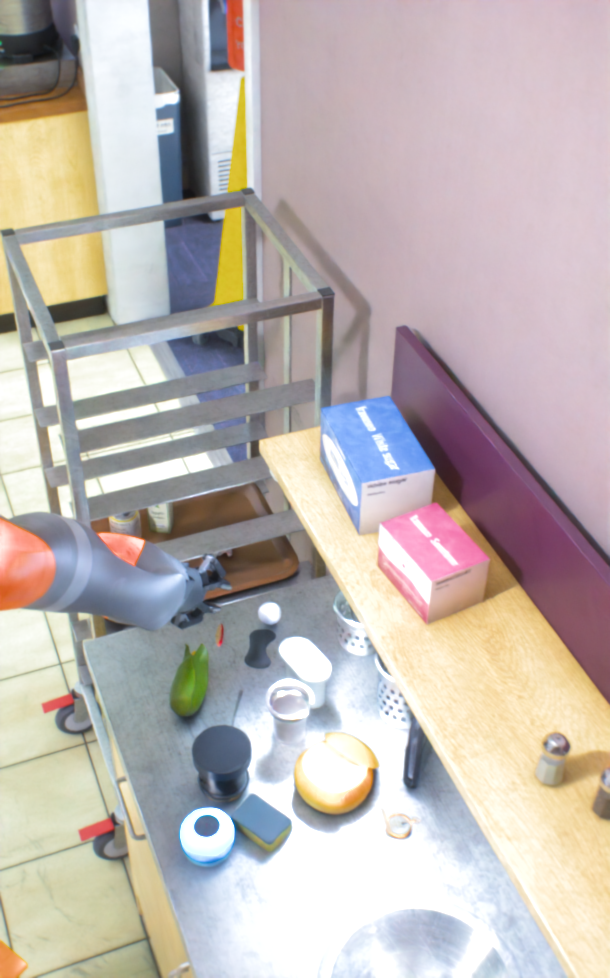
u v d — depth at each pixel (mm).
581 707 1624
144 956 2743
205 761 1899
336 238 2301
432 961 1825
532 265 1632
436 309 1954
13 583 1430
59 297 4659
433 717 1610
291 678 2118
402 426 1916
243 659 2191
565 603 1681
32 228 2267
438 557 1716
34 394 2486
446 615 1747
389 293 2121
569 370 1606
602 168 1425
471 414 1834
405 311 2074
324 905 1818
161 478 4031
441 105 1770
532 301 1655
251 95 2514
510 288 1705
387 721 2077
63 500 3942
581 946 1362
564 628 1702
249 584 2551
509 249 1681
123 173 4346
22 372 4493
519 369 1737
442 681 1657
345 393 2462
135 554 1766
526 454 1779
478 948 1786
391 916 1813
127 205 4431
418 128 1859
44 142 4248
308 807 1951
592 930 1377
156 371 4504
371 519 1864
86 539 1637
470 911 1813
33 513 1614
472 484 1878
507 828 1480
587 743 1579
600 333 1514
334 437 1906
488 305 1780
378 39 1918
